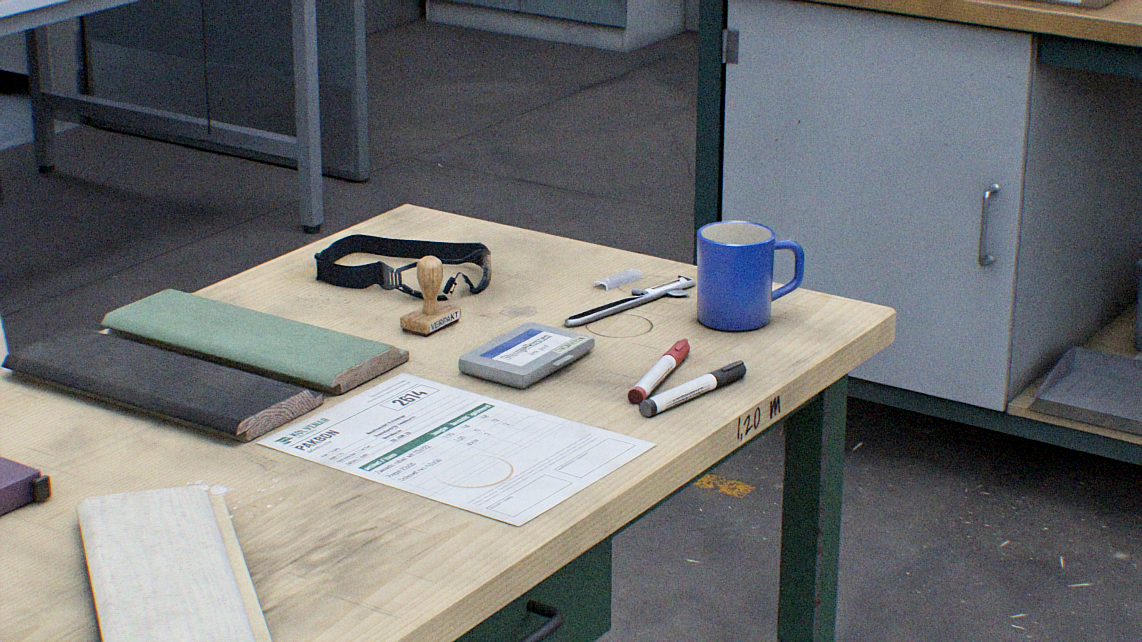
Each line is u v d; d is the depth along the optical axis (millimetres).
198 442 2083
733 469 4213
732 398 2186
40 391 2195
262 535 1905
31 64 5832
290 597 1801
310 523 1926
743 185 4178
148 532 1856
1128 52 3713
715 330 2356
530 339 2281
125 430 2108
